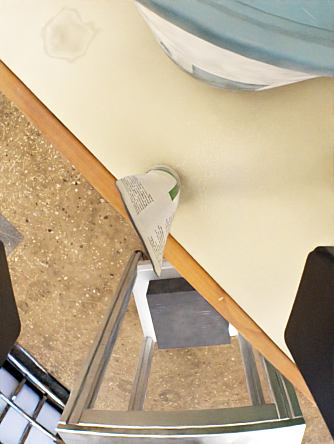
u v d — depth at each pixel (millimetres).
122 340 1348
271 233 201
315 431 1499
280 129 176
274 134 177
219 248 209
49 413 1356
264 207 195
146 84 176
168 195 141
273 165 184
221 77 122
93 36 167
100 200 1111
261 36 50
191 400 1460
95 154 195
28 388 1368
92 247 1187
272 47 51
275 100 170
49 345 1427
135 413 452
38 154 1071
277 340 234
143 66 172
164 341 1005
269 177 187
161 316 966
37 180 1110
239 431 381
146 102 180
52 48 172
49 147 1057
